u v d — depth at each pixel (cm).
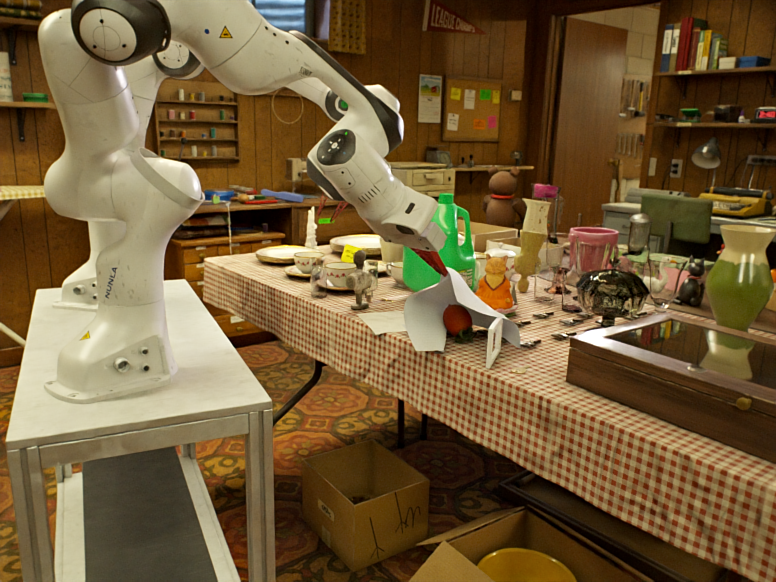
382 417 266.9
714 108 398.3
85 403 105.6
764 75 374.3
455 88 452.9
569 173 524.8
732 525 82.1
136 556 138.6
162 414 102.5
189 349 132.5
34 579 99.0
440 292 129.9
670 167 425.0
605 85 531.6
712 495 83.6
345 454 199.8
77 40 83.2
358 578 171.0
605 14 541.8
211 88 345.6
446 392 121.2
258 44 91.2
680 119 404.3
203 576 133.0
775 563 78.5
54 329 142.9
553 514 195.7
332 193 106.2
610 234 190.4
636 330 113.2
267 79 94.2
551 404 102.4
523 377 111.5
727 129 394.0
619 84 543.9
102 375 108.7
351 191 100.4
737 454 86.3
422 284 155.5
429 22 428.5
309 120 388.0
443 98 448.7
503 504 206.7
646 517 91.2
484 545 163.7
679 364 96.0
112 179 106.3
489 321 132.0
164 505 157.4
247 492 114.0
